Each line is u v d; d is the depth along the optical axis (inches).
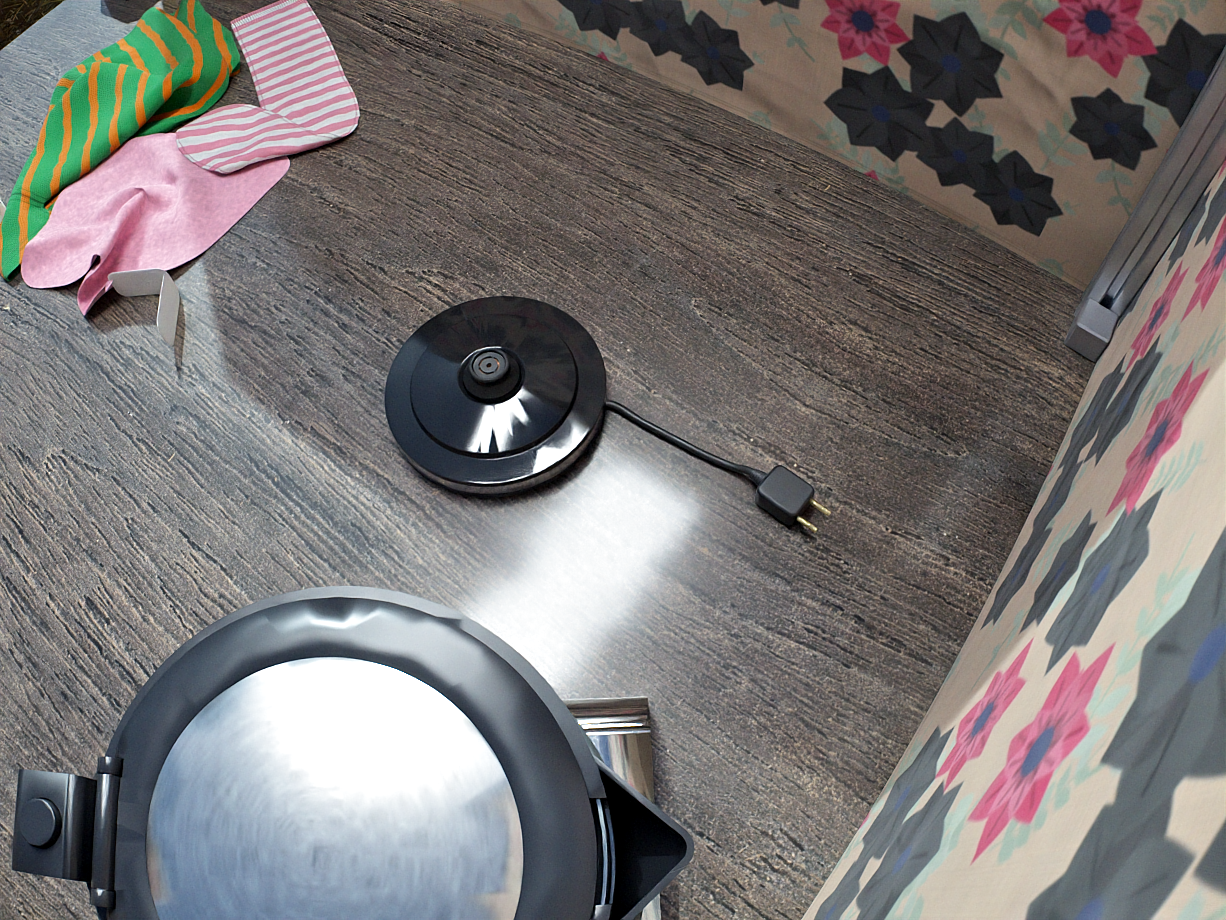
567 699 18.72
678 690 19.05
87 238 25.11
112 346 23.31
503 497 21.11
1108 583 10.92
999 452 21.60
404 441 20.91
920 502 21.00
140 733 7.53
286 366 22.85
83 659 19.17
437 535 20.68
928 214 25.19
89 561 20.33
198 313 23.75
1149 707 7.27
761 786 18.09
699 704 18.90
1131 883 5.54
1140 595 9.33
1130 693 7.95
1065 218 22.43
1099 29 17.41
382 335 23.25
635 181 25.67
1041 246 23.75
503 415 20.83
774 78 24.94
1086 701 9.13
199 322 23.60
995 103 21.01
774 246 24.53
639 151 26.26
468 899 6.89
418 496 21.13
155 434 21.97
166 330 22.81
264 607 8.24
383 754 7.42
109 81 26.71
